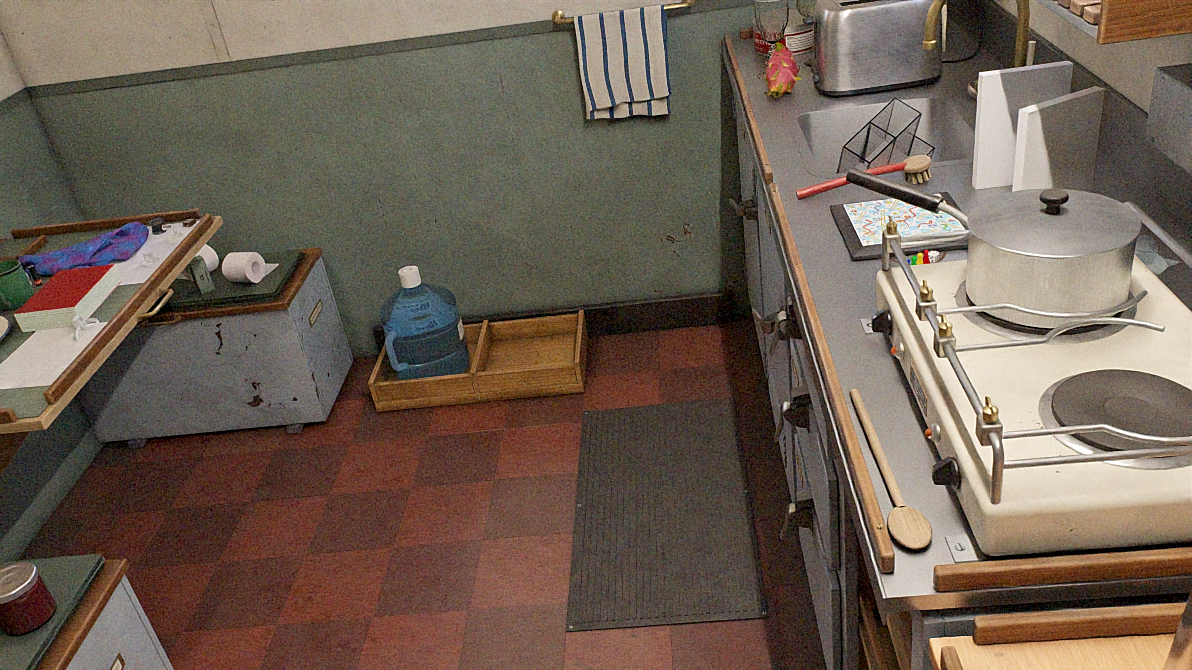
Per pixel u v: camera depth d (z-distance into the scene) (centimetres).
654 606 218.1
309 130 291.3
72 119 292.0
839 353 133.3
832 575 164.7
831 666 173.6
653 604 218.7
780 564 224.3
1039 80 161.1
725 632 209.7
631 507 247.2
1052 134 148.3
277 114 289.1
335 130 291.0
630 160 292.8
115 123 292.1
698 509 242.9
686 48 275.5
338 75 282.6
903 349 122.7
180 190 302.4
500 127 288.9
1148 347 111.6
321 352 298.9
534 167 294.9
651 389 291.4
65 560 186.5
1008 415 104.7
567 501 253.2
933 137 215.4
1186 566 92.8
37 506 274.0
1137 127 162.5
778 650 203.8
